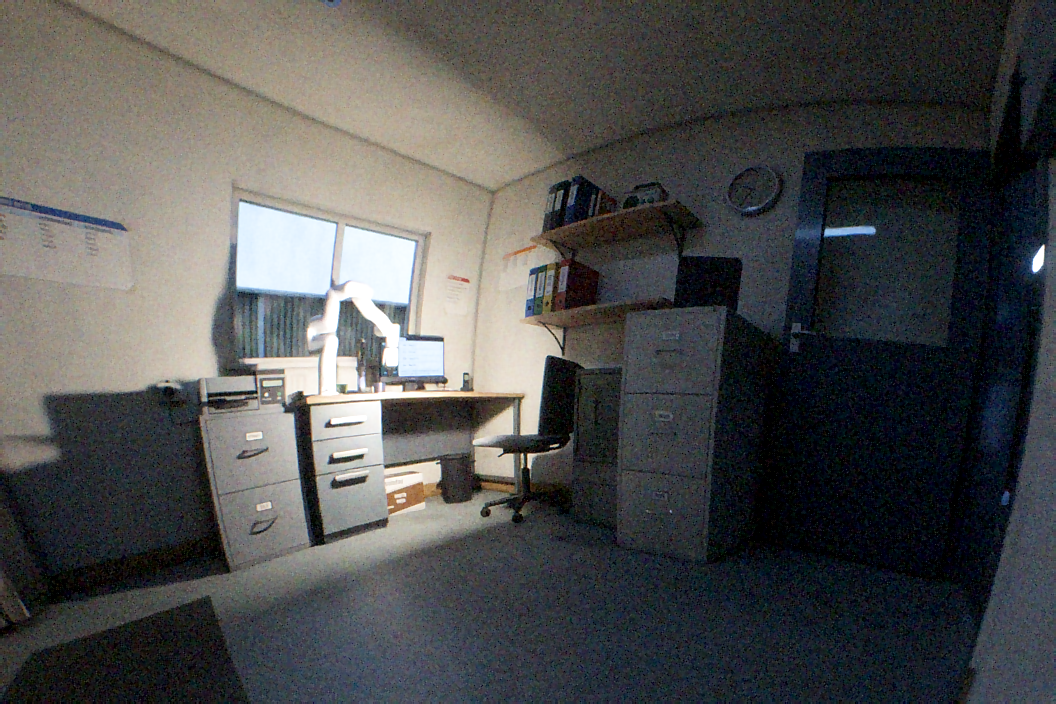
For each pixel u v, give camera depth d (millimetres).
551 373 1815
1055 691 263
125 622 444
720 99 1408
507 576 1350
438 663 814
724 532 1829
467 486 2380
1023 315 1414
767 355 1852
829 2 755
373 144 1074
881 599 1561
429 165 1467
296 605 858
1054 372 632
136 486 616
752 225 1762
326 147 863
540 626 1067
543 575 1402
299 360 1314
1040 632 318
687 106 1455
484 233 2148
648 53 1024
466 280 2196
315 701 564
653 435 1602
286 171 759
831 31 907
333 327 1135
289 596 892
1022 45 409
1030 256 1312
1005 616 429
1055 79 329
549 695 806
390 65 668
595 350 2229
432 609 1040
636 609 1250
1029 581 371
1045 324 684
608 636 1076
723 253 1851
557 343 2286
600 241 1957
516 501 2384
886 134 1407
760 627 1241
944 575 1868
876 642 1228
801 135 1512
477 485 2855
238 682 494
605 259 2022
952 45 867
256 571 981
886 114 1359
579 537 1878
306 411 1151
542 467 2608
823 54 1050
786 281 1824
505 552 1576
